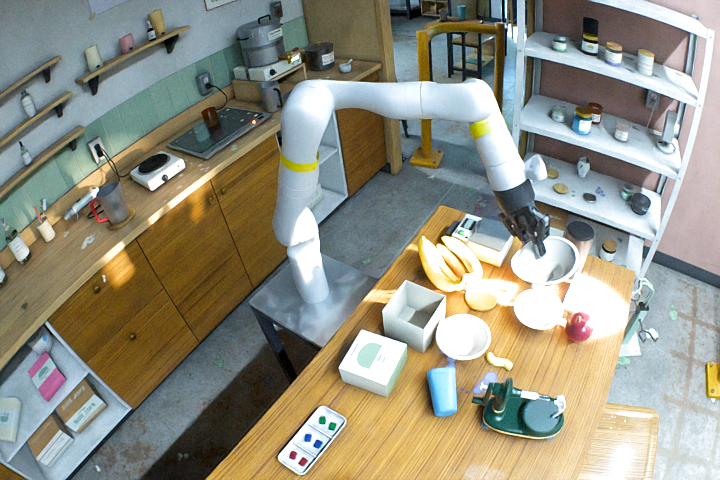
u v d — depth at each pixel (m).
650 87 1.289
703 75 1.075
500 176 0.709
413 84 0.695
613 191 1.955
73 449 1.483
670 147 1.541
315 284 1.233
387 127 2.915
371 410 0.864
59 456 1.430
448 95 0.663
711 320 1.739
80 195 1.740
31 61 1.255
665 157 1.516
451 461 0.746
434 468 0.739
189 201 1.739
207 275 1.964
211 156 1.856
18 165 1.381
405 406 0.863
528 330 0.967
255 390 1.912
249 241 2.155
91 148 1.692
